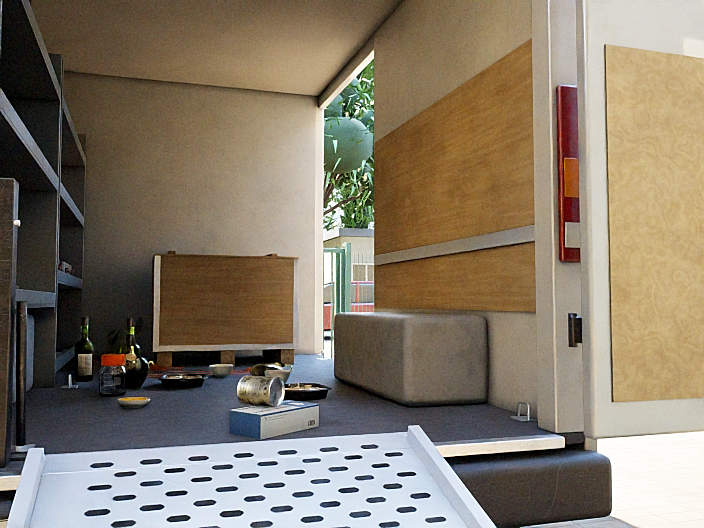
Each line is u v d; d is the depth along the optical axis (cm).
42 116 274.7
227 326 367.5
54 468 140.3
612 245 173.9
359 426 190.7
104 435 177.4
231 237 441.8
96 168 418.4
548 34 187.0
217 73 417.9
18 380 149.6
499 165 227.8
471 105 247.9
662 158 180.5
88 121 418.5
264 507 134.9
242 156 447.0
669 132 181.7
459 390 228.1
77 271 405.6
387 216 329.5
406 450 161.8
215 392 261.7
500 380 226.0
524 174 212.9
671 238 179.9
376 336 249.9
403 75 315.0
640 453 397.7
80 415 208.4
